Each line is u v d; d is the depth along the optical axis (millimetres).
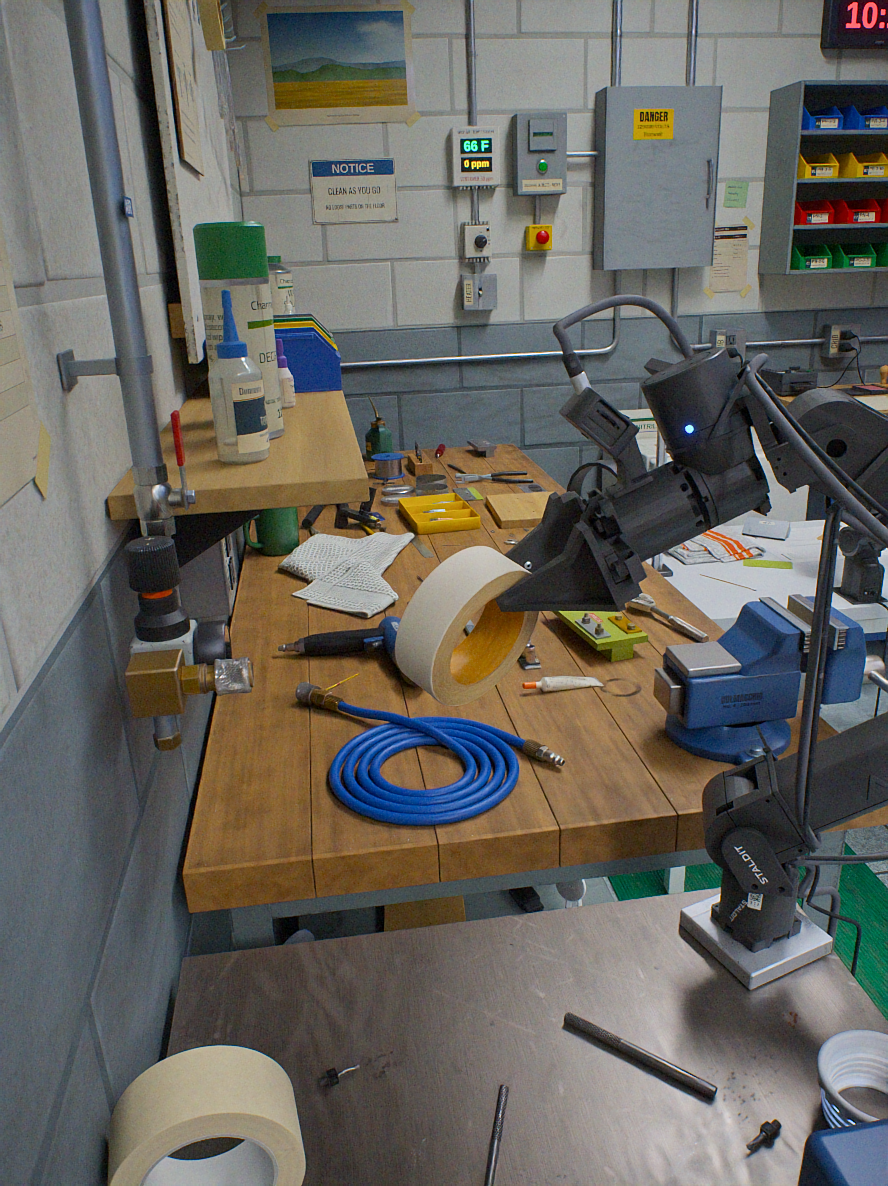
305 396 1141
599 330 2892
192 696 1022
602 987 731
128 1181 505
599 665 1183
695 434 611
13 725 463
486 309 2765
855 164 2656
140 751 740
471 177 2642
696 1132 606
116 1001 601
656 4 2590
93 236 726
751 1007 705
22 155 548
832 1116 597
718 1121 613
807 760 589
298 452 812
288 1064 671
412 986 740
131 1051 626
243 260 809
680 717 971
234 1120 513
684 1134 605
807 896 786
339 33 2499
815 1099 625
